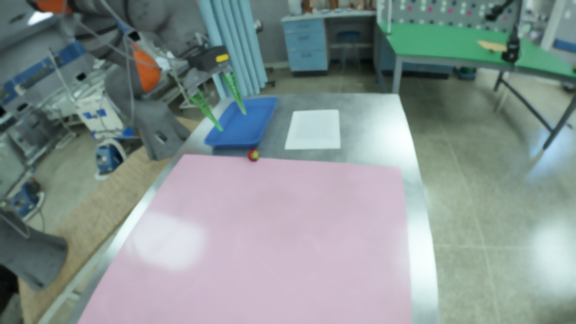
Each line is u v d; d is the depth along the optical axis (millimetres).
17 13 1791
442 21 1924
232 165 628
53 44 3455
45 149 3309
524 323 692
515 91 1793
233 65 1781
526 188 1222
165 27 362
